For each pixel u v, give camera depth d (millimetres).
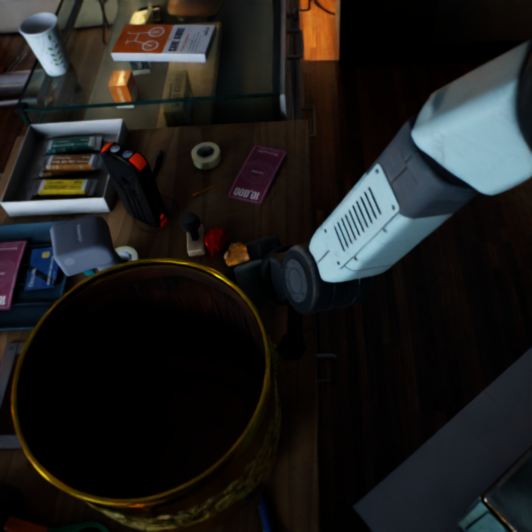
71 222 773
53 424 653
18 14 3030
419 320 1911
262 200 1015
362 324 1921
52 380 659
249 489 640
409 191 409
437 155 373
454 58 2660
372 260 486
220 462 512
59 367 670
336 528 1570
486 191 377
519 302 1915
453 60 2659
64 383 687
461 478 836
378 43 2614
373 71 2660
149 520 568
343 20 2520
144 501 499
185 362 817
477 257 2031
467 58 2659
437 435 875
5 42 3080
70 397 705
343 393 1791
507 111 329
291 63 1550
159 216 970
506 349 1824
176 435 764
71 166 1062
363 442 1699
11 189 1053
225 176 1058
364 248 471
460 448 861
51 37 1123
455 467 846
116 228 1011
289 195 1019
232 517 722
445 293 1960
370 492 837
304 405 798
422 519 809
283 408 799
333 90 2606
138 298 709
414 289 1980
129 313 727
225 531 714
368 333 1901
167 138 1130
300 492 733
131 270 655
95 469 730
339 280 518
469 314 1907
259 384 781
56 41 1139
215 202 1025
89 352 720
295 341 661
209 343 813
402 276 2014
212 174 1064
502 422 877
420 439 1688
